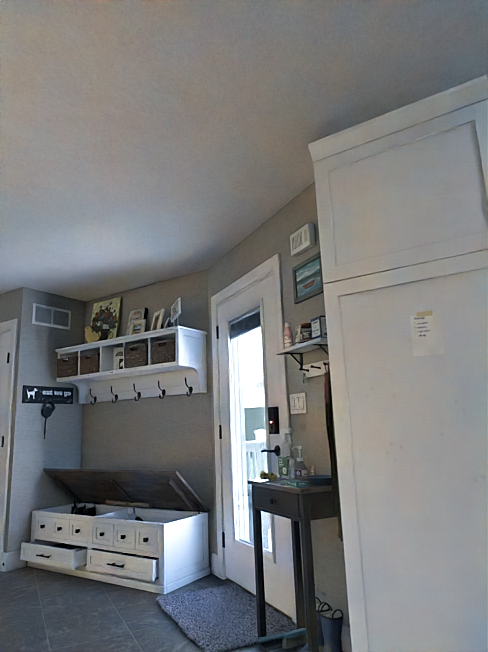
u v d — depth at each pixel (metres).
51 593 3.292
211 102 2.017
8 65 1.771
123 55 1.746
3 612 2.972
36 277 4.155
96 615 2.861
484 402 1.465
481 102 1.602
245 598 2.982
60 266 3.908
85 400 4.681
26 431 4.211
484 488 1.429
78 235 3.312
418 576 1.492
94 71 1.818
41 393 4.370
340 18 1.625
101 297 4.843
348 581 1.601
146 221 3.135
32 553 3.842
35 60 1.753
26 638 2.576
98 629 2.656
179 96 1.973
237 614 2.742
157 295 4.400
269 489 2.372
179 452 3.969
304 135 2.273
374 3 1.572
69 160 2.401
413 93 2.012
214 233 3.372
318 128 2.224
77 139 2.233
